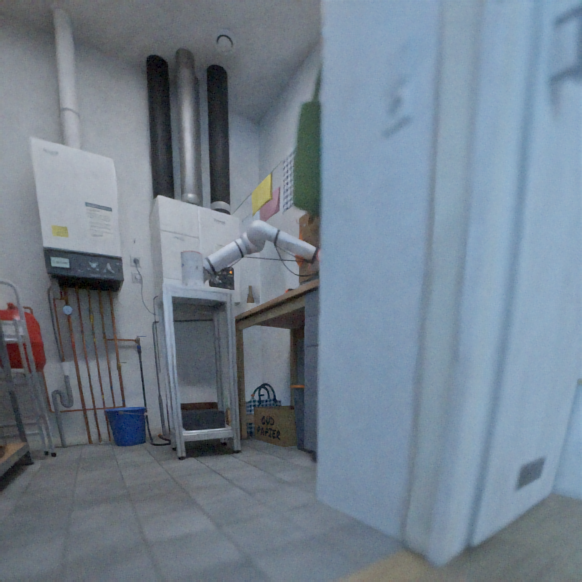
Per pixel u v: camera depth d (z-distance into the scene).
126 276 2.015
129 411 1.976
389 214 0.638
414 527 0.740
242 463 1.590
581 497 1.119
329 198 0.767
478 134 0.426
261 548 0.770
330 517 0.956
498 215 0.470
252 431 2.425
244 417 2.232
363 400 0.834
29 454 1.580
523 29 0.395
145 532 0.836
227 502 1.065
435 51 0.467
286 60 1.641
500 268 0.533
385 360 0.745
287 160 1.569
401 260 0.644
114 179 1.577
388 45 0.530
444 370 0.596
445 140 0.478
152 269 2.098
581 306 0.832
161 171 1.802
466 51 0.410
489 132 0.413
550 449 0.977
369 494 0.888
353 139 0.660
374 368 0.779
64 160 1.415
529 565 0.690
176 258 1.882
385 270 0.684
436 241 0.543
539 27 0.403
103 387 2.144
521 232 0.521
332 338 0.880
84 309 1.927
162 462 1.609
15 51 1.293
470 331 0.524
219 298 1.500
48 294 1.673
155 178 1.817
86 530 0.838
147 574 0.647
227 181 1.939
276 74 1.738
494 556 0.733
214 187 1.923
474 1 0.378
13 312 1.538
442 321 0.575
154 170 1.800
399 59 0.509
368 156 0.641
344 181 0.713
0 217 1.516
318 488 1.089
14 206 1.537
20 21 1.255
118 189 1.813
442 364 0.597
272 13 1.362
